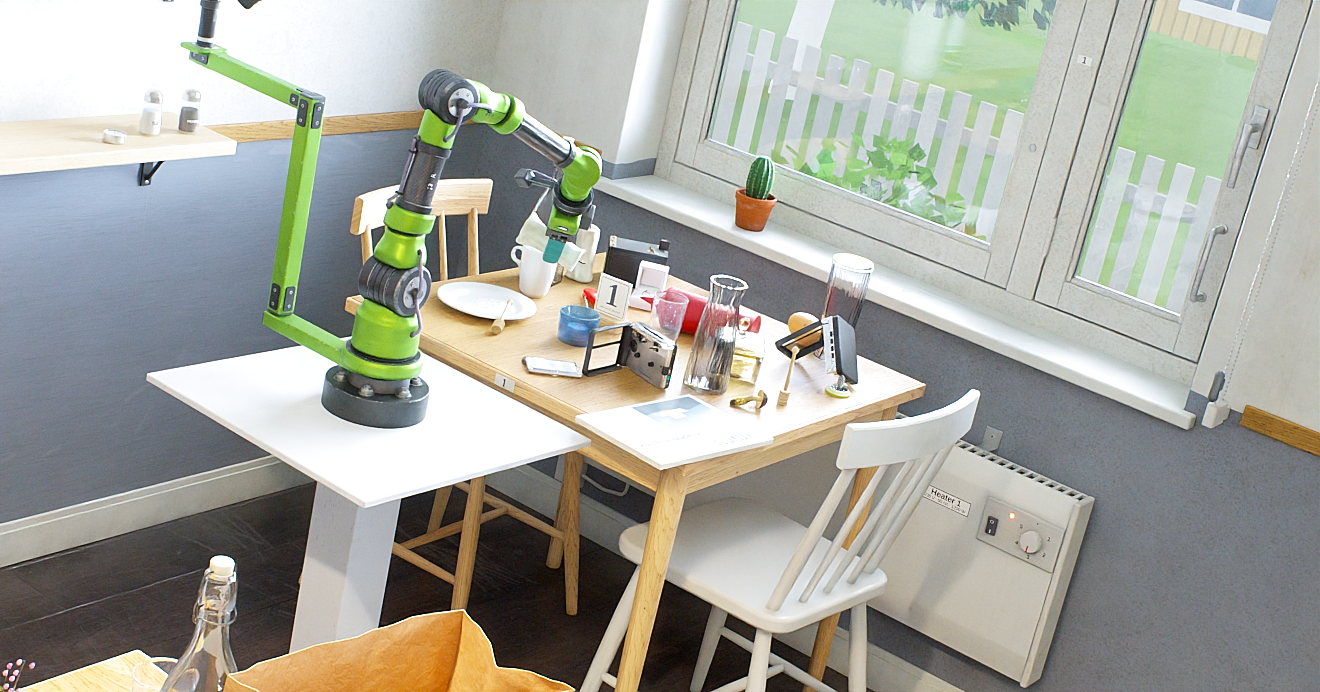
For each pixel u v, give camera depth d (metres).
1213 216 3.696
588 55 4.337
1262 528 3.558
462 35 4.382
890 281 4.028
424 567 3.844
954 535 3.836
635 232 4.328
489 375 3.361
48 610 3.723
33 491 3.851
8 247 3.590
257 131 3.971
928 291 4.016
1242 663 3.618
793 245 4.138
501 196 4.550
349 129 4.185
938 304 3.940
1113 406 3.700
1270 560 3.557
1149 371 3.802
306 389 3.138
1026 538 3.714
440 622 1.743
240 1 3.166
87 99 3.612
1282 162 3.441
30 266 3.646
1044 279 3.919
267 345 4.237
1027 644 3.772
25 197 3.580
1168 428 3.640
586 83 4.351
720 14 4.297
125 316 3.879
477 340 3.470
